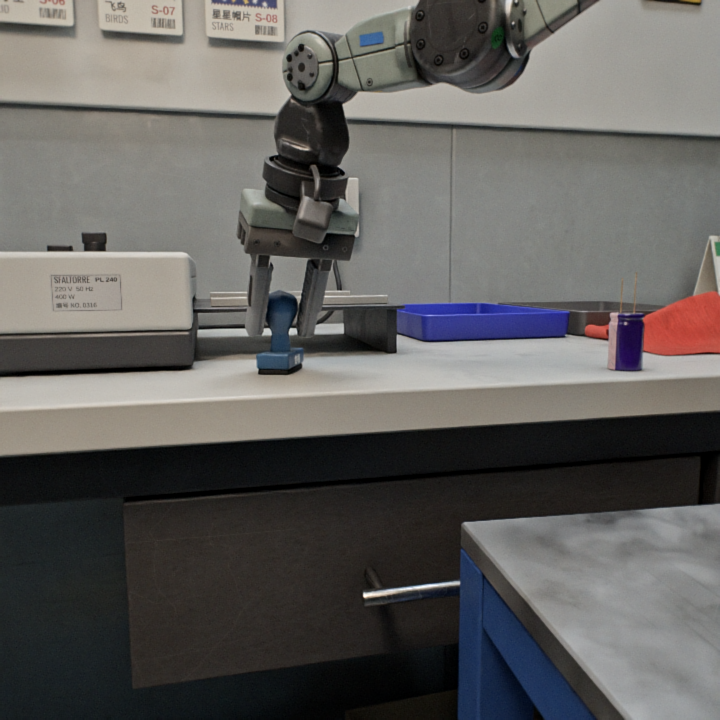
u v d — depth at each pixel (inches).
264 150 36.77
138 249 35.92
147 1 33.25
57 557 37.01
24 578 36.75
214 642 17.61
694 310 25.68
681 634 10.80
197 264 36.72
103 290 18.97
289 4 35.49
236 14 34.20
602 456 19.63
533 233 41.10
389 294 39.47
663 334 25.48
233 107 35.51
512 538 14.73
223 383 17.59
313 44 15.05
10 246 34.46
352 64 14.85
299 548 17.82
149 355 19.51
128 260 19.04
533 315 28.37
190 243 36.50
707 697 9.21
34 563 36.77
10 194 34.15
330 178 16.43
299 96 15.73
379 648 18.75
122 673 38.70
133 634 17.08
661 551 14.01
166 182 35.81
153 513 16.80
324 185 16.38
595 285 42.54
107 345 19.20
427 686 43.47
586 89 40.01
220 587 17.45
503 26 12.77
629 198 42.31
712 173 43.46
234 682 40.36
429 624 19.02
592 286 42.50
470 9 12.76
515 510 19.19
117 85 34.08
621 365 19.25
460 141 39.28
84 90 33.75
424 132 38.71
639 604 11.78
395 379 18.08
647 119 41.20
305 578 17.97
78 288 18.81
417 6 13.38
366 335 26.86
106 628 38.15
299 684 41.36
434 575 18.85
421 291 39.91
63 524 36.86
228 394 15.99
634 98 40.81
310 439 17.50
